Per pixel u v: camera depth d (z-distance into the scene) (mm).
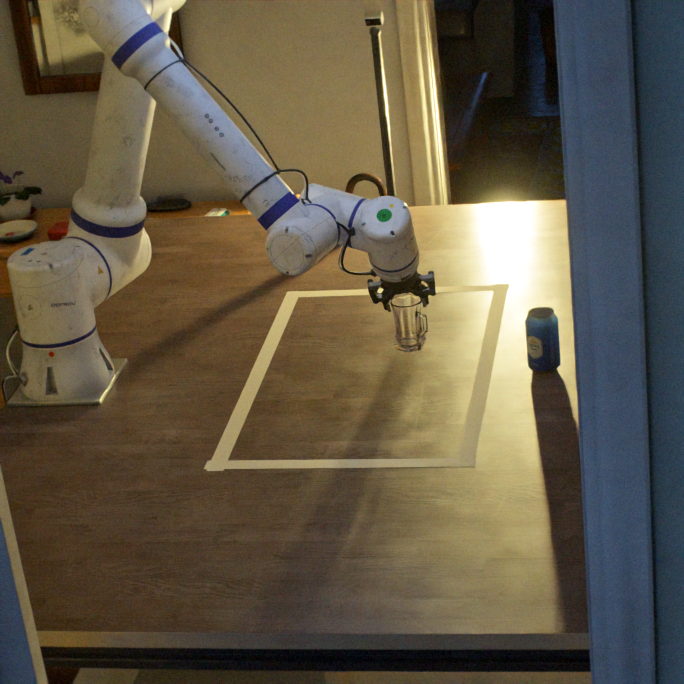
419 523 2927
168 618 2739
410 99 4645
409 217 3267
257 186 3209
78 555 2952
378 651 2662
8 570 2406
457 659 2654
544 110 7957
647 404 1941
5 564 2403
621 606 2040
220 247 4253
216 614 2735
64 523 3061
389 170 4290
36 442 3372
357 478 3096
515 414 3257
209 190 4890
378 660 2676
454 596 2707
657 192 1838
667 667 2088
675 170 1824
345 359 3569
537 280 3840
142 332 3818
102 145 3478
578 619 2609
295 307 3851
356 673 3647
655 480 1984
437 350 3559
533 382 3373
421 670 2664
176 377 3579
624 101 1782
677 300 1886
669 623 2061
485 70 7986
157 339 3773
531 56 8836
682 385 1927
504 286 3828
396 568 2803
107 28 3188
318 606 2725
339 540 2904
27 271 3424
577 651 2602
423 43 4581
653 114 1803
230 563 2874
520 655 2622
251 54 4696
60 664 2779
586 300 1892
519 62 8287
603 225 1844
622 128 1794
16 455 3329
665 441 1960
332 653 2679
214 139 3207
